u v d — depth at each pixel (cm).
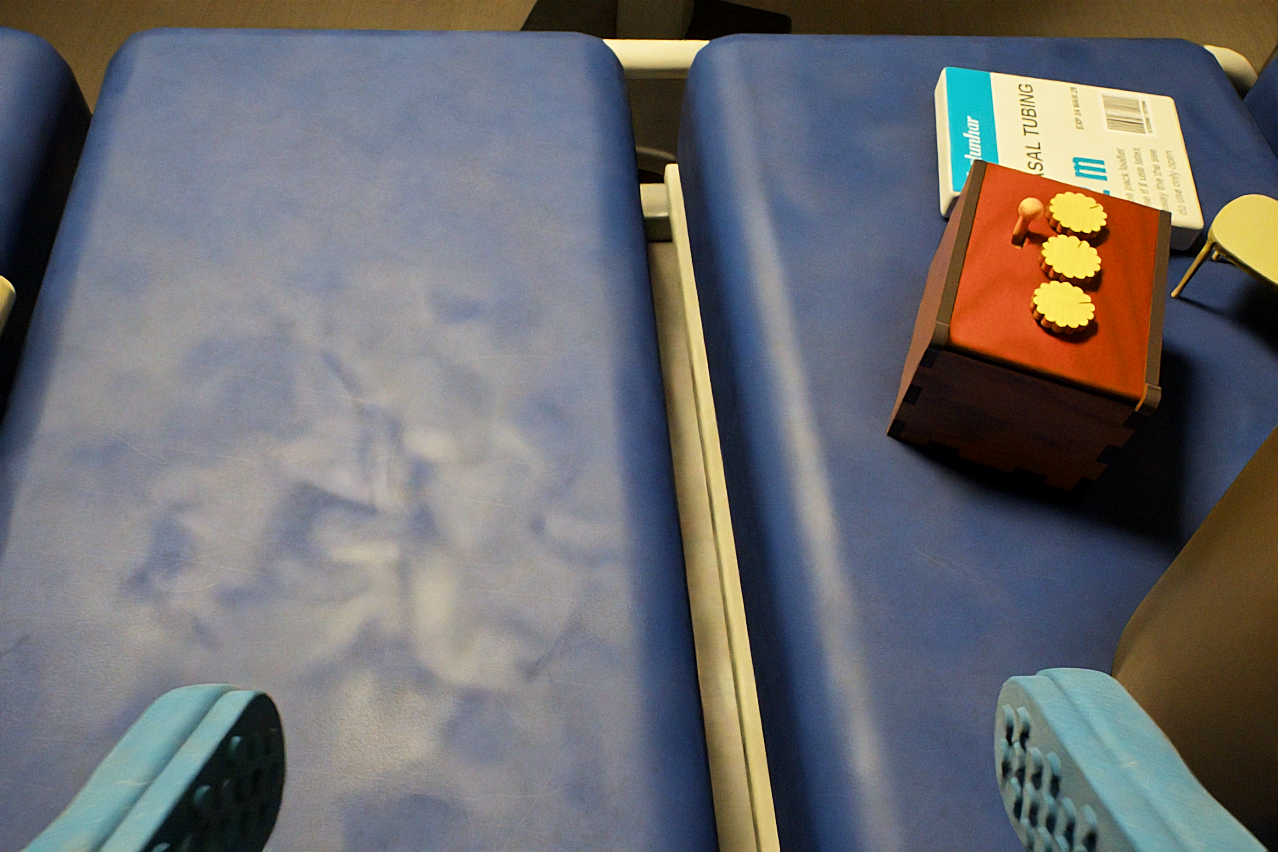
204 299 54.3
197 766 9.6
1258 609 34.6
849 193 62.3
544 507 49.0
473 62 66.4
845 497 50.5
